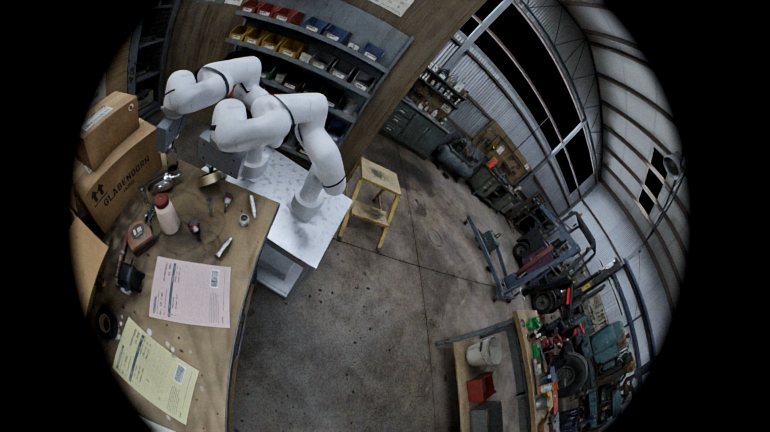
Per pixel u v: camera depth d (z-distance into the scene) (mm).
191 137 1279
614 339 1371
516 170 5236
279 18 757
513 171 5099
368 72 1321
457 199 4148
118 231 182
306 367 930
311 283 1323
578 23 1375
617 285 3316
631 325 2058
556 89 3165
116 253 161
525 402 661
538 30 2069
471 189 5521
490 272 3048
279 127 345
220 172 424
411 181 3290
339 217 943
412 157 4091
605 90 2321
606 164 4318
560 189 5883
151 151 272
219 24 736
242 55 941
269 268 1023
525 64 2930
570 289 857
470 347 1410
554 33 1992
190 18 528
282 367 851
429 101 3896
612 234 4290
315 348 1044
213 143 310
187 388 151
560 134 4173
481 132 4403
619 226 4012
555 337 749
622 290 3030
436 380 1297
